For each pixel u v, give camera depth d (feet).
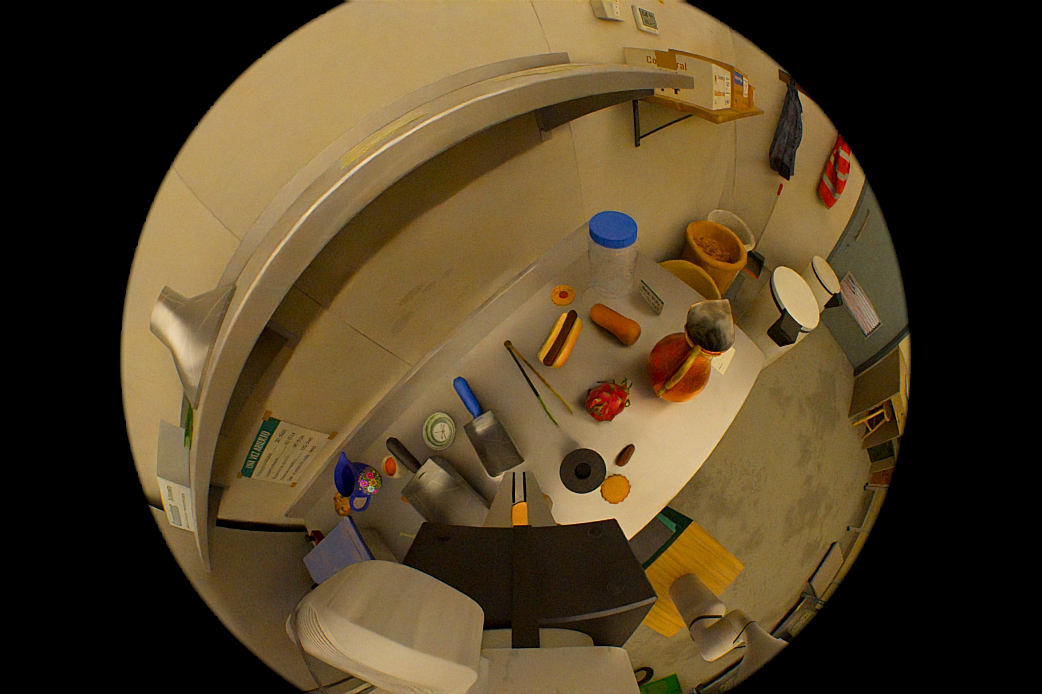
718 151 2.601
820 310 2.443
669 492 1.356
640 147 1.690
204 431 0.259
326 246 0.934
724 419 1.404
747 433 3.380
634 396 1.689
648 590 0.169
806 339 3.319
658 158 1.947
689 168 2.458
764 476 2.882
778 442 2.990
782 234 3.162
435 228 1.302
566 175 1.556
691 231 3.005
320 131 0.505
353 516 1.874
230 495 1.024
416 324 1.708
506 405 1.929
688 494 3.407
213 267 0.472
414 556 0.246
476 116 0.334
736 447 3.380
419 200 1.113
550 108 0.951
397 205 1.054
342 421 1.768
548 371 1.942
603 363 1.846
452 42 0.441
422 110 0.472
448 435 1.928
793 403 3.086
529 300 2.237
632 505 1.404
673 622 1.011
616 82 0.367
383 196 0.968
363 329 1.425
